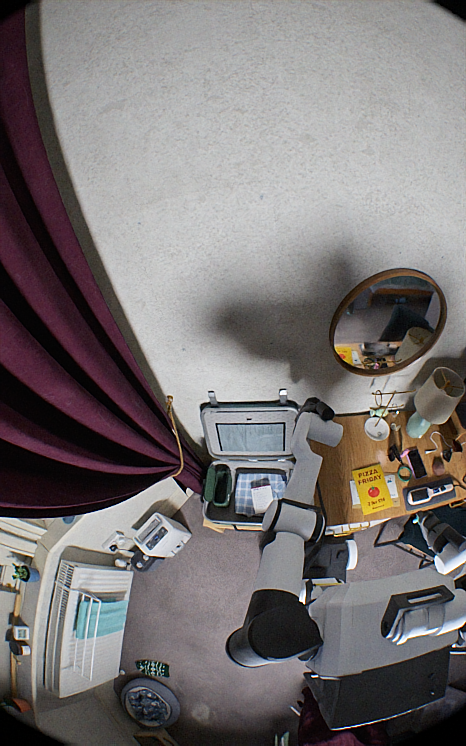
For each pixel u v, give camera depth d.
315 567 1.052
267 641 0.192
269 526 0.443
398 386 0.990
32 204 0.386
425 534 0.488
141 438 0.766
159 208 0.562
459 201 0.397
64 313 0.471
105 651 0.600
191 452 1.299
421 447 0.925
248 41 0.210
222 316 0.817
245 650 0.194
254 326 0.835
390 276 0.599
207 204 0.552
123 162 0.460
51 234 0.451
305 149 0.420
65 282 0.565
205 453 1.682
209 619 0.997
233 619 0.987
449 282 0.590
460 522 0.732
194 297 0.770
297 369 0.970
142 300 0.791
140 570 1.118
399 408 1.115
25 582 0.523
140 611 1.034
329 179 0.466
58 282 0.462
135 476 0.770
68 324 0.483
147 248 0.652
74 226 0.590
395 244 0.554
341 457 1.002
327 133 0.379
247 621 0.251
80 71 0.225
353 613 0.212
